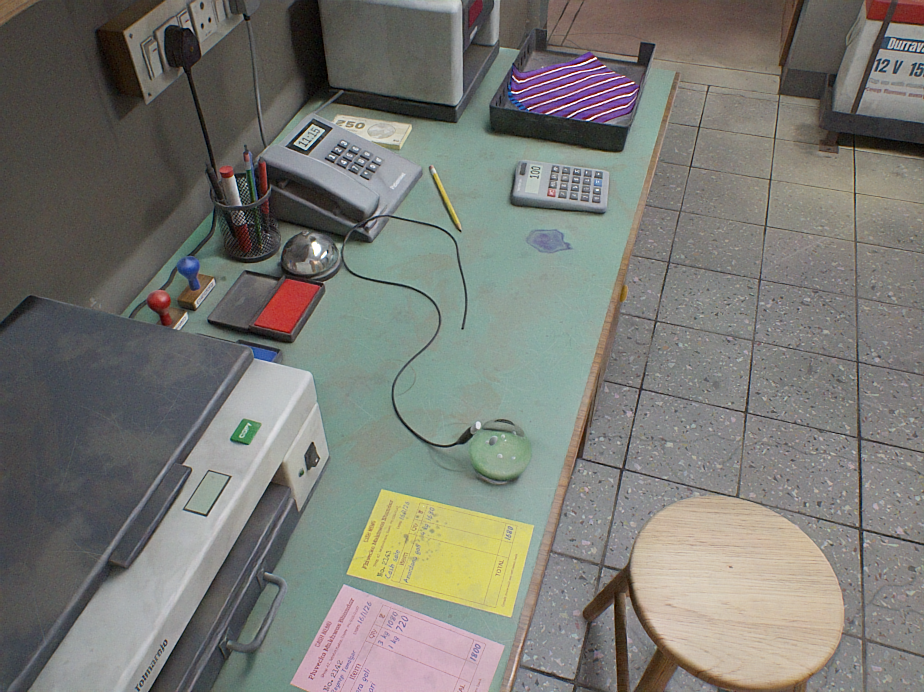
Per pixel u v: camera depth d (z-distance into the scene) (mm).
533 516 867
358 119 1408
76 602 624
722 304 2198
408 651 767
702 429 1905
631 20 3388
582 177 1273
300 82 1465
